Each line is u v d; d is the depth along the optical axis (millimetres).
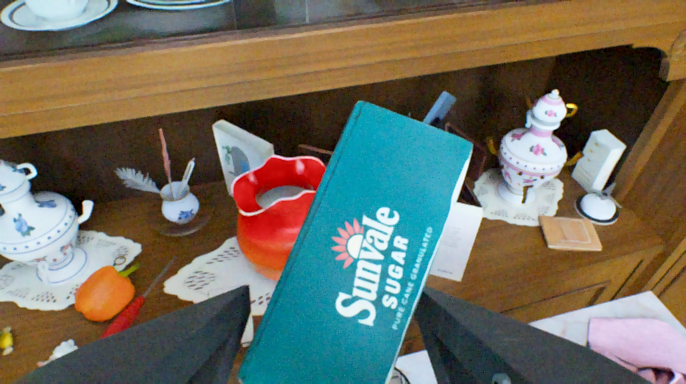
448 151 135
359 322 122
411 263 126
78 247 833
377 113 138
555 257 844
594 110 957
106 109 488
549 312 945
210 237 868
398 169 133
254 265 733
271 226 706
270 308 123
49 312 746
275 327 122
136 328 98
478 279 806
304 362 120
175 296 772
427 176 132
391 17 517
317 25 498
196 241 860
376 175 132
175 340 93
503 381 81
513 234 884
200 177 960
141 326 100
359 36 515
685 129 796
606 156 905
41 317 740
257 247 705
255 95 530
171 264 817
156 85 483
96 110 485
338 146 136
